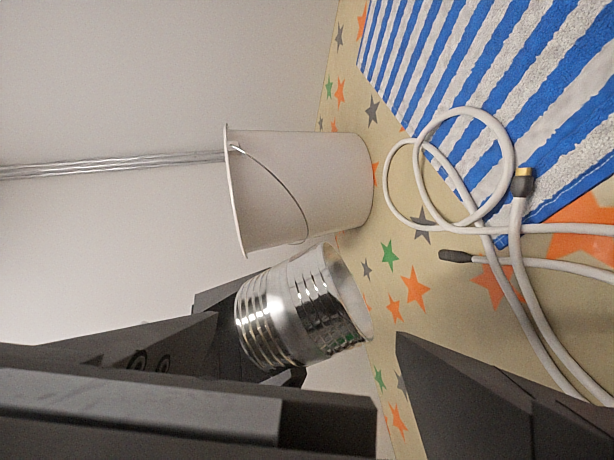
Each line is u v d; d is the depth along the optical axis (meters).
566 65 0.166
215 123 0.706
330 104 0.630
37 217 0.667
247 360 0.232
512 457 0.054
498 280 0.227
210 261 0.671
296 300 0.145
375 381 0.589
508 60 0.202
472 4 0.225
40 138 0.638
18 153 0.664
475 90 0.234
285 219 0.435
